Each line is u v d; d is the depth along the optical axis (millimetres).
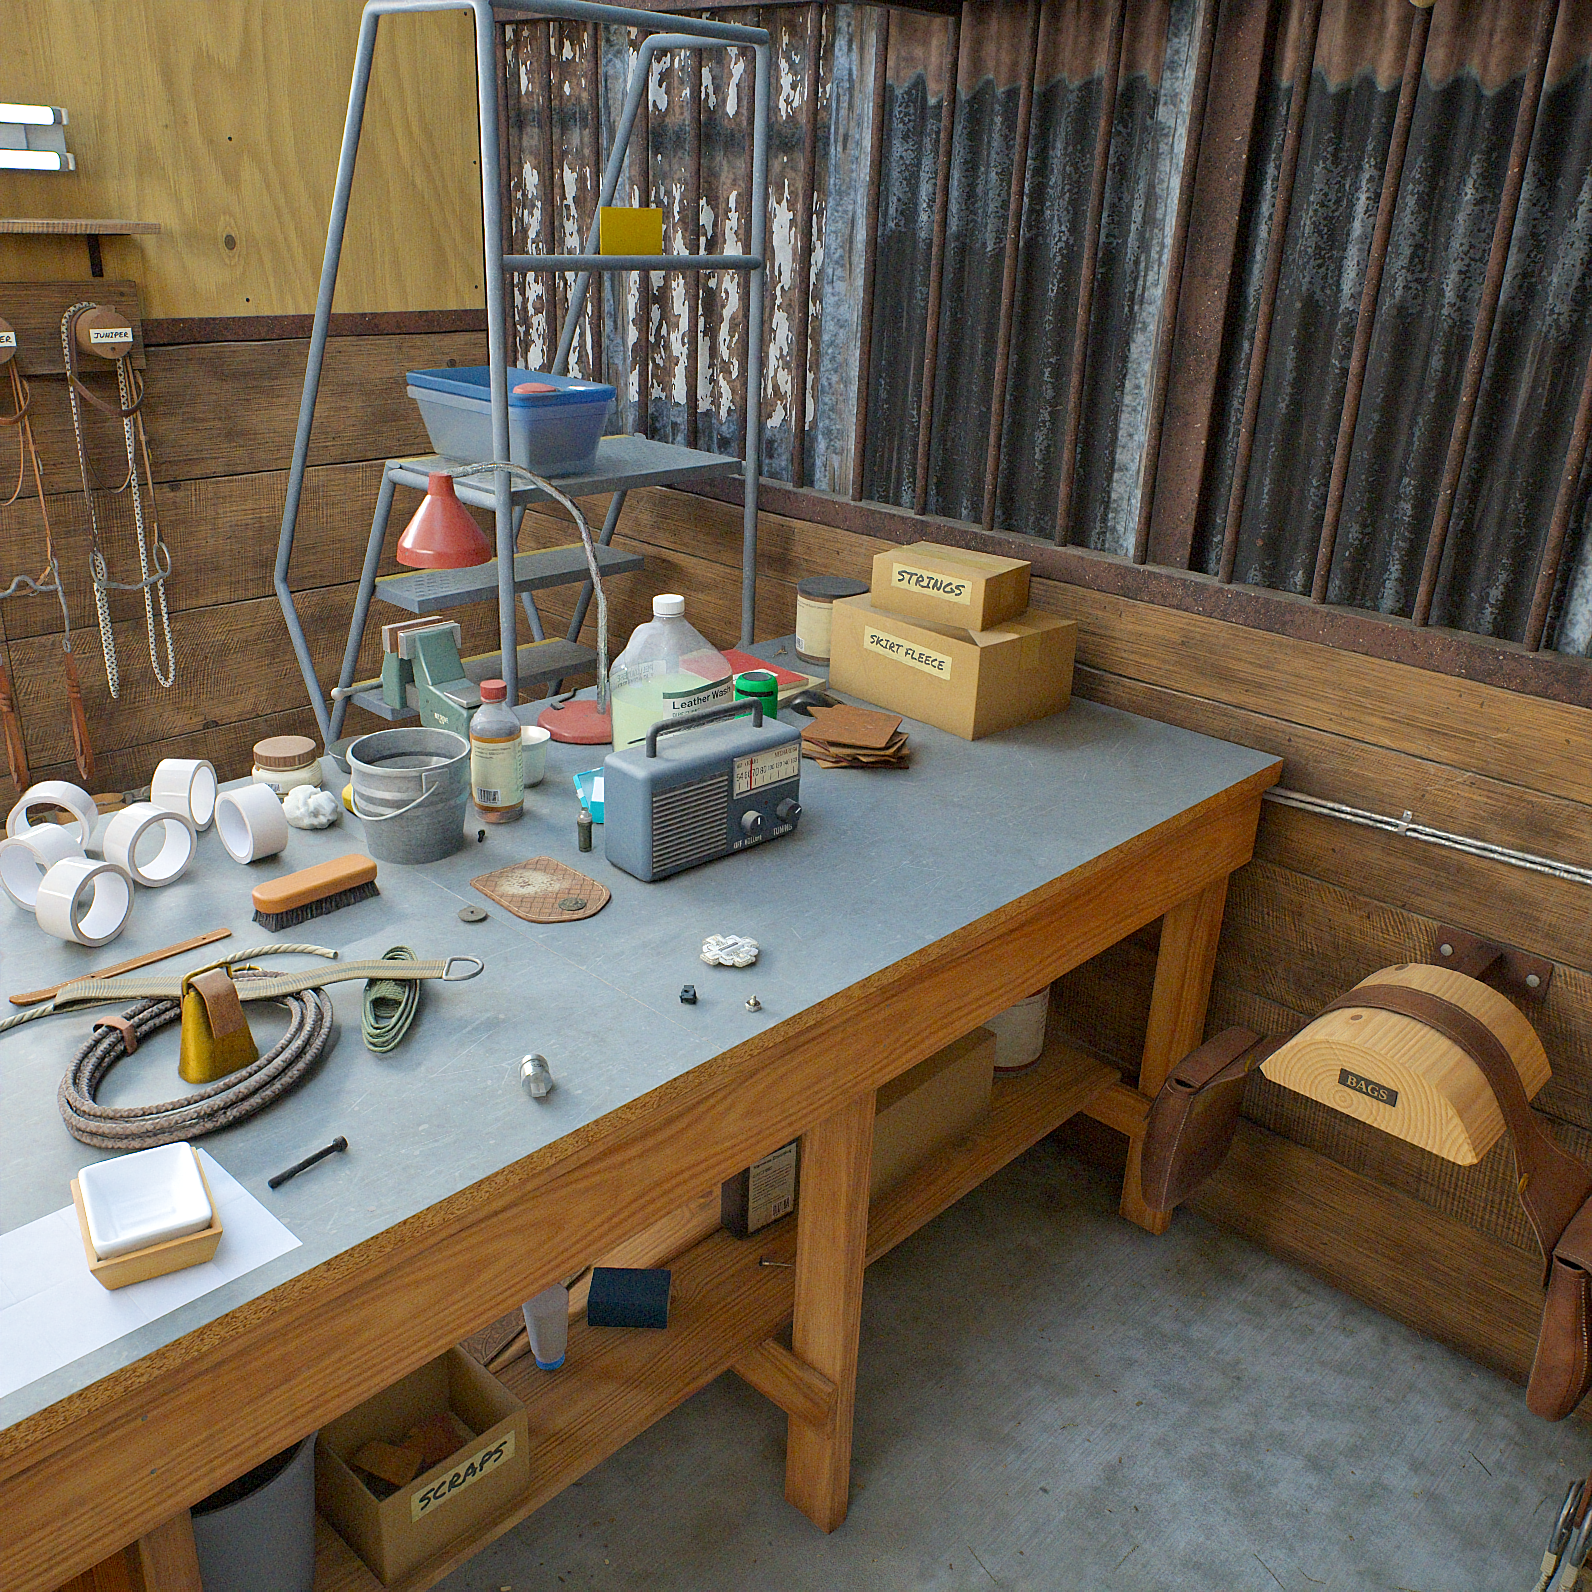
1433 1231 2416
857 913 1782
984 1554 2044
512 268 2338
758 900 1804
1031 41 2389
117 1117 1292
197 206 2973
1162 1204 2267
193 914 1709
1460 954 2257
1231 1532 2095
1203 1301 2535
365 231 3253
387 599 2837
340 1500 1651
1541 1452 2255
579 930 1712
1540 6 1888
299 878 1712
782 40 2805
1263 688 2382
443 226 3390
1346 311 2204
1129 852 2037
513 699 2594
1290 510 2364
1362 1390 2359
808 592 2661
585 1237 1440
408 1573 1640
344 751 2170
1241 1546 2074
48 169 2684
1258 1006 2538
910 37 2615
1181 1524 2104
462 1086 1410
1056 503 2665
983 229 2611
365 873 1747
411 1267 1277
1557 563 2046
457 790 1845
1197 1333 2462
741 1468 2163
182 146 2918
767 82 2611
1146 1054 2603
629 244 2523
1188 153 2254
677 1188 1527
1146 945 2669
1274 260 2204
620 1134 1404
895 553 2485
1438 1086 1870
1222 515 2428
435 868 1849
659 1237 2184
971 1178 2347
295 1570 1551
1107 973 2747
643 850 1804
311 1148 1311
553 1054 1468
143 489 3060
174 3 2831
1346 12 2096
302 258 3165
